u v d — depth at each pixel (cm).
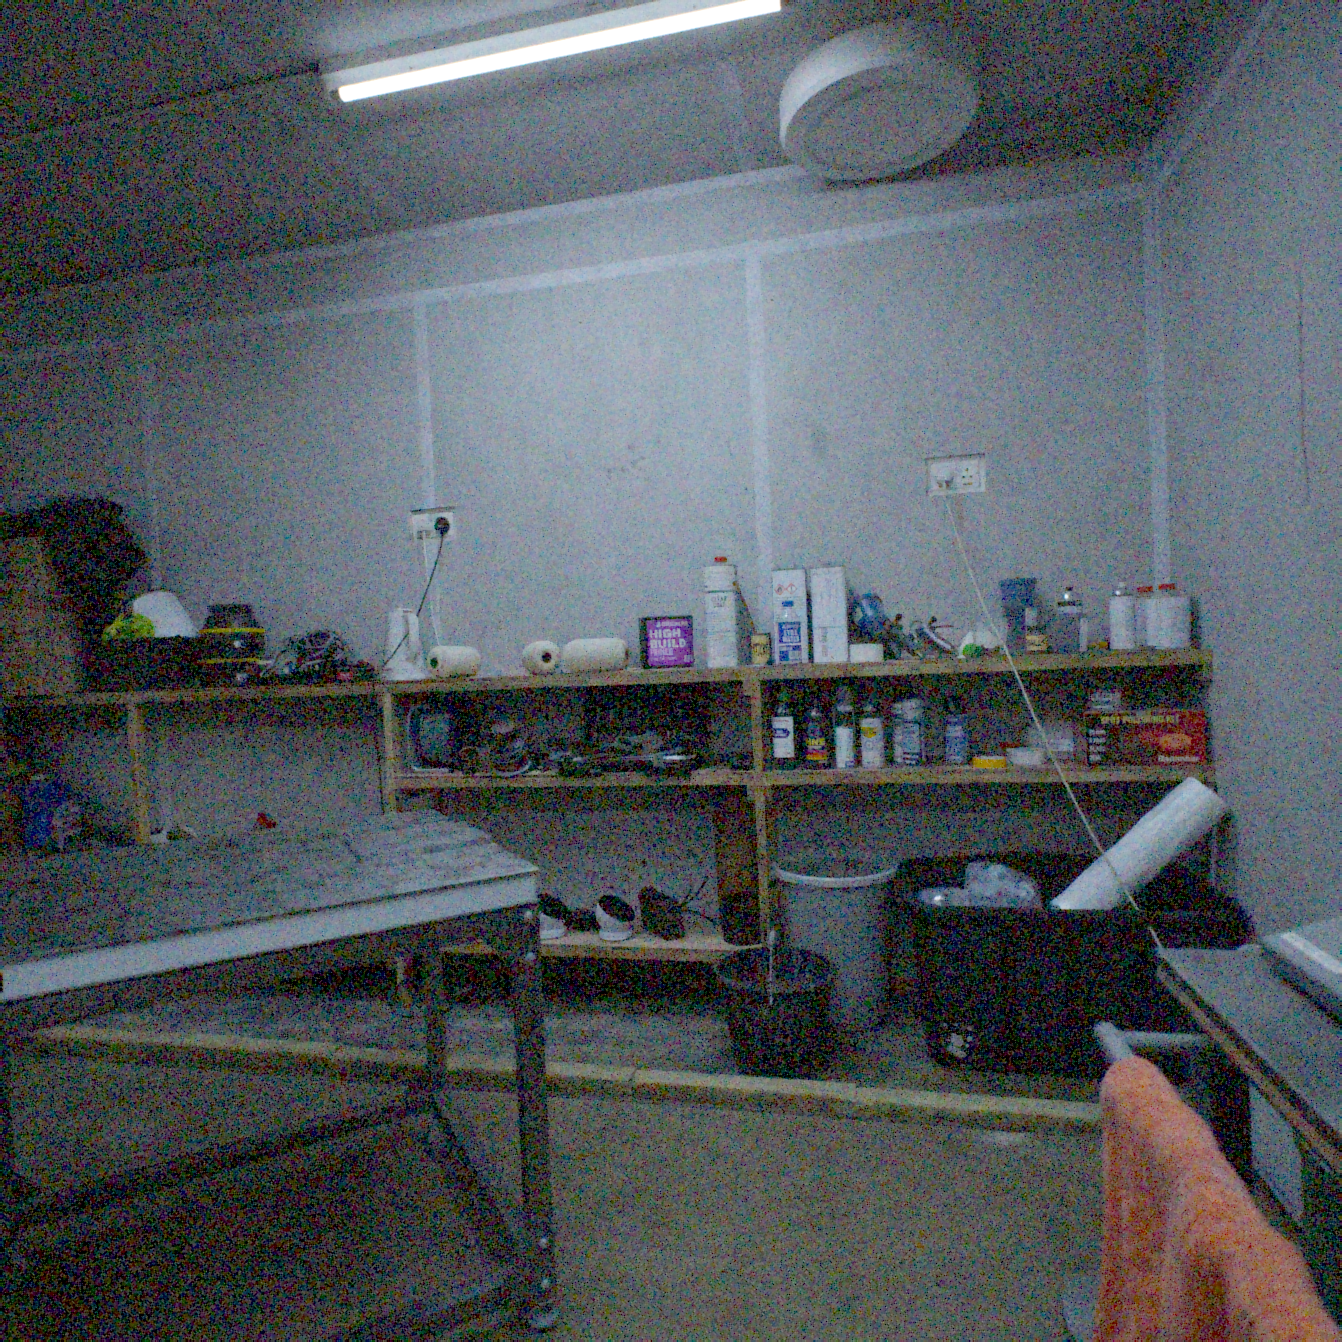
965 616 267.1
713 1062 232.0
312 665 288.2
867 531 272.9
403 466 308.0
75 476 339.7
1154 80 241.2
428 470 305.8
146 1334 147.4
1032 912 210.8
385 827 187.1
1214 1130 60.6
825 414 274.7
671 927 263.0
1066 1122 195.0
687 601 286.5
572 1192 181.8
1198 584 230.6
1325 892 172.9
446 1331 135.7
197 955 118.8
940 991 221.0
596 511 292.6
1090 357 257.0
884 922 247.3
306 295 314.6
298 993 295.1
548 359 294.7
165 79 223.6
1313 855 176.9
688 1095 214.7
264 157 259.1
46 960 110.5
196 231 300.3
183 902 131.7
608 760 257.7
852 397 272.6
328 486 315.0
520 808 302.0
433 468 305.5
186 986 118.3
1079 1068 215.3
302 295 315.0
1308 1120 42.8
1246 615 203.0
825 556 276.0
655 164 271.7
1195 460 229.5
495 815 304.2
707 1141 198.7
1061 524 260.1
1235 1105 63.5
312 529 317.0
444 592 306.0
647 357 287.0
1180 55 228.8
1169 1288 41.8
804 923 246.9
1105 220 254.9
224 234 303.2
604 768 261.3
